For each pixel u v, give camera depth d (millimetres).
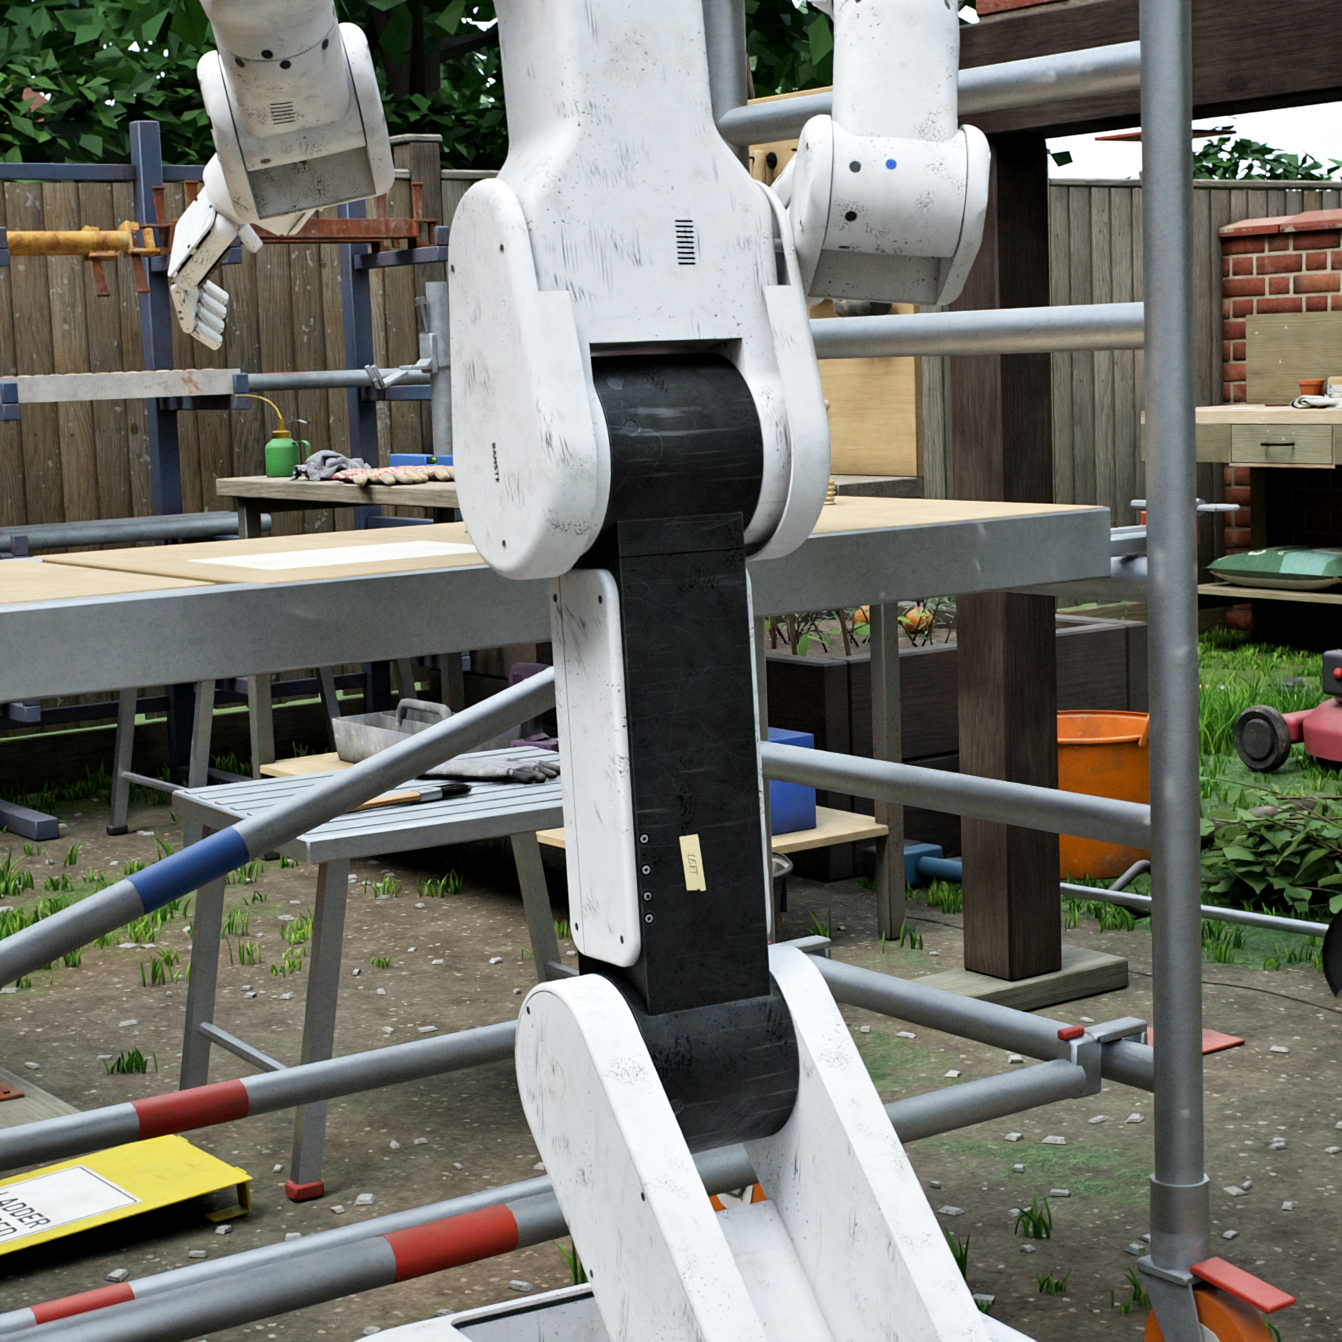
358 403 7050
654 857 1707
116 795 6123
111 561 2255
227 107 1841
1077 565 2477
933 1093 2490
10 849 5599
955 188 1704
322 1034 3384
